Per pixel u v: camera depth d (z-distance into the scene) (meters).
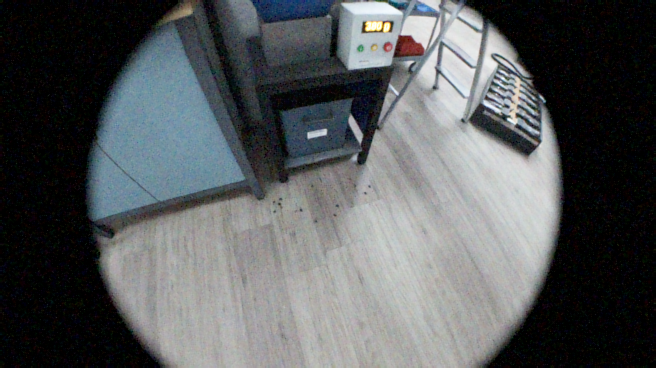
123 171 0.650
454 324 0.780
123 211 0.811
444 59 1.944
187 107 0.558
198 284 0.841
